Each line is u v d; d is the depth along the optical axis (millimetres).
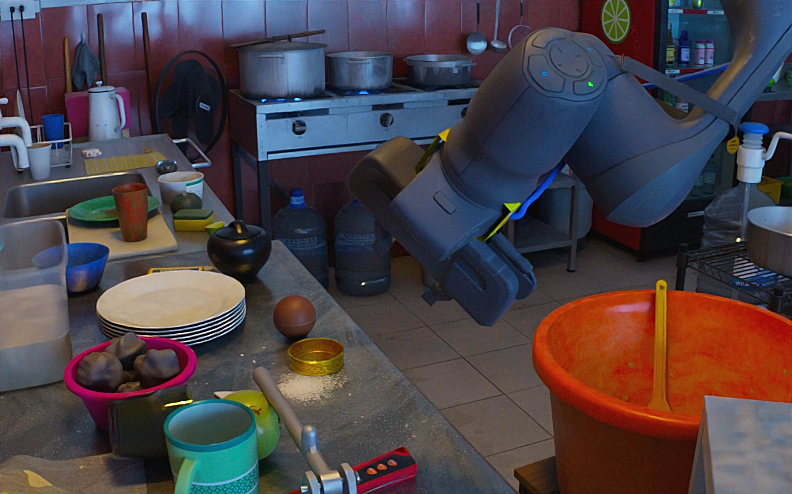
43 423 951
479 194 667
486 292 756
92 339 1187
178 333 1118
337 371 1100
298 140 3265
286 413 824
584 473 1448
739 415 1090
